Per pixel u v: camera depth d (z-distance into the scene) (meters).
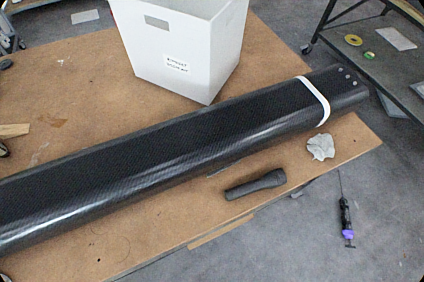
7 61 0.992
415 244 1.445
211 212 0.659
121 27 0.752
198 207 0.666
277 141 0.716
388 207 1.585
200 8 0.895
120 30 0.768
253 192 0.696
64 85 0.930
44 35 2.635
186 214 0.654
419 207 1.588
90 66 0.998
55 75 0.962
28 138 0.782
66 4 3.053
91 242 0.605
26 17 2.873
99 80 0.950
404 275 1.341
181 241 0.614
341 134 0.826
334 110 0.730
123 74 0.973
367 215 1.551
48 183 0.541
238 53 0.960
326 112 0.717
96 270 0.569
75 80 0.947
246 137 0.638
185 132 0.635
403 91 1.807
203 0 0.859
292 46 2.611
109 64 1.008
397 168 1.762
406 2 1.446
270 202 1.273
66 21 2.808
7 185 0.535
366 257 1.403
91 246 0.599
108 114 0.849
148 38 0.730
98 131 0.806
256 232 1.476
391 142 1.899
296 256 1.401
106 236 0.614
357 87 0.757
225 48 0.768
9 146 0.762
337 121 0.859
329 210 1.566
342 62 2.478
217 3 0.841
